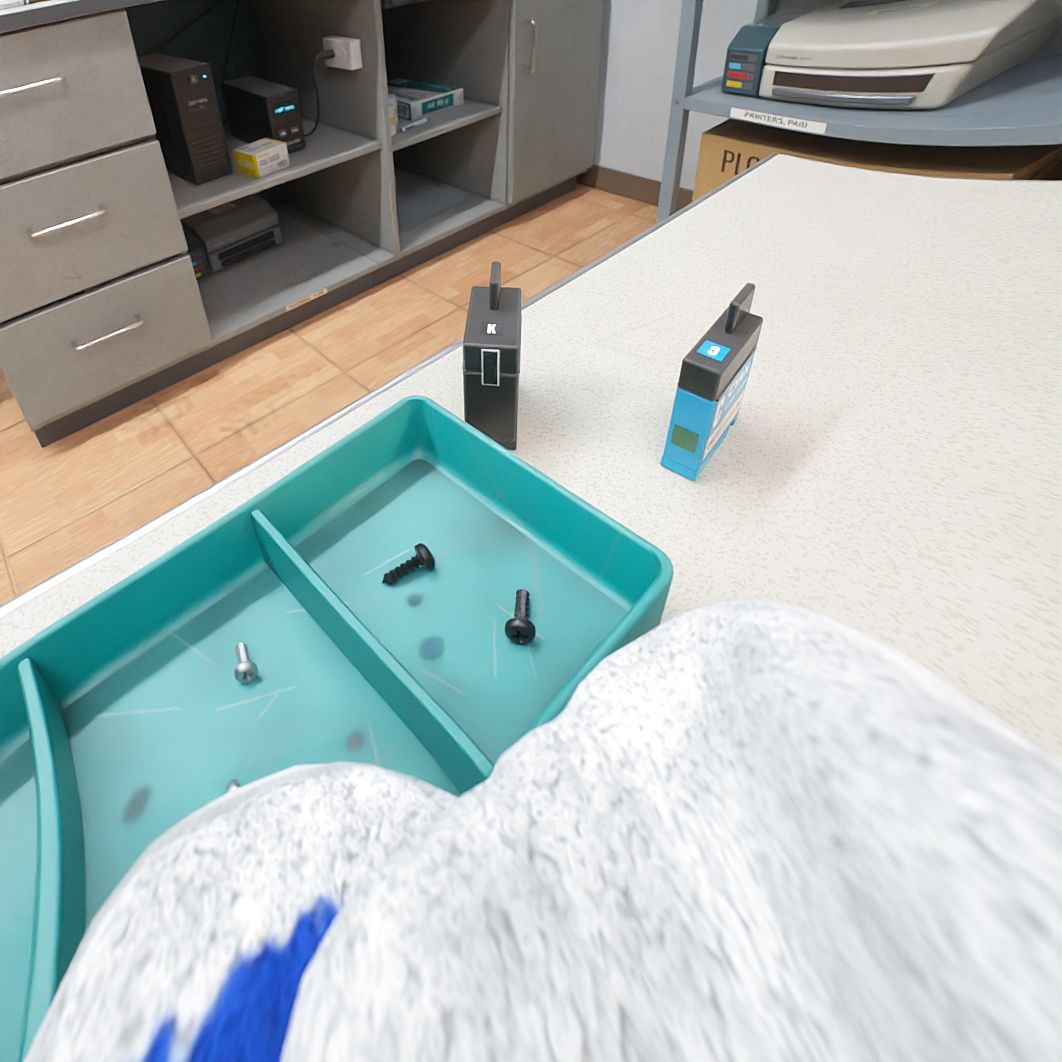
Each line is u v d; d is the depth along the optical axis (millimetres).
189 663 164
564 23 1893
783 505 191
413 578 181
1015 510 191
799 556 177
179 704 155
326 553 191
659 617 153
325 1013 79
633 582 163
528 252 1974
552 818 92
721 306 285
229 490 221
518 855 88
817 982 88
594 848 91
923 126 1182
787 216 352
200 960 89
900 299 276
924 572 174
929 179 374
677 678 109
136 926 92
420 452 221
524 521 191
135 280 1350
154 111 1546
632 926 89
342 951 81
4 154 1110
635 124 2116
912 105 1245
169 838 101
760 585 170
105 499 1272
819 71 1324
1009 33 1208
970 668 159
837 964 84
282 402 1476
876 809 71
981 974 64
